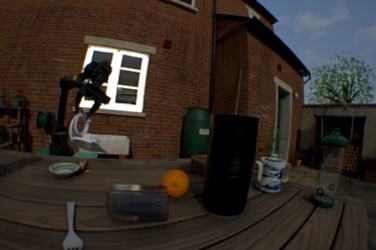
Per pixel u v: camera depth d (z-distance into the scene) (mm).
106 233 165
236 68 2659
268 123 2753
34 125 1626
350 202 206
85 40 1938
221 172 248
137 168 504
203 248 170
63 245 108
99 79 440
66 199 215
